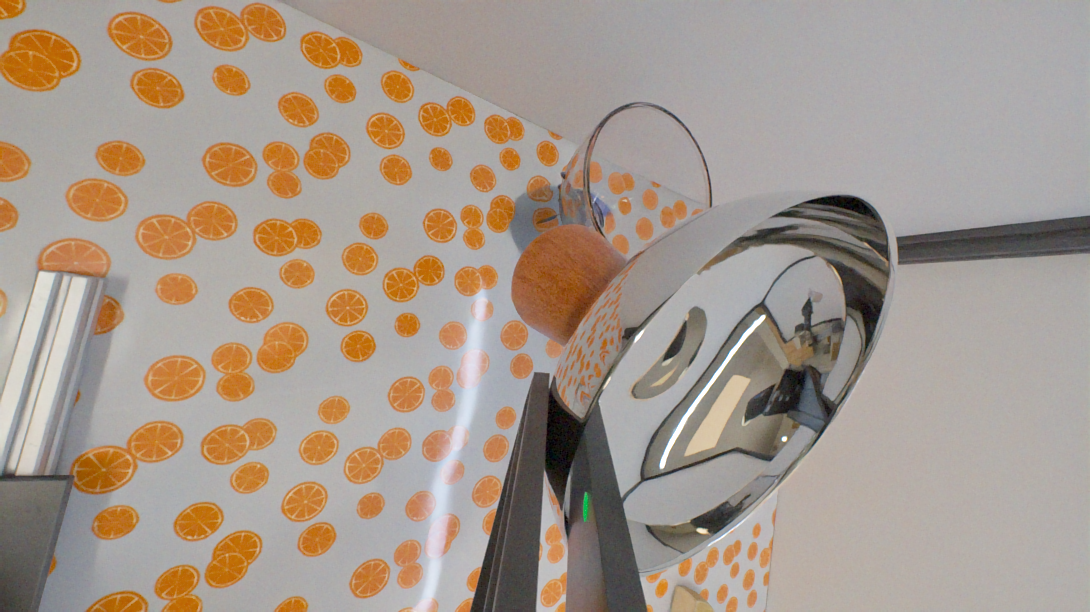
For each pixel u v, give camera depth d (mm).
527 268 177
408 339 307
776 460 156
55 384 200
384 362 298
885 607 446
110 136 224
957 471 418
